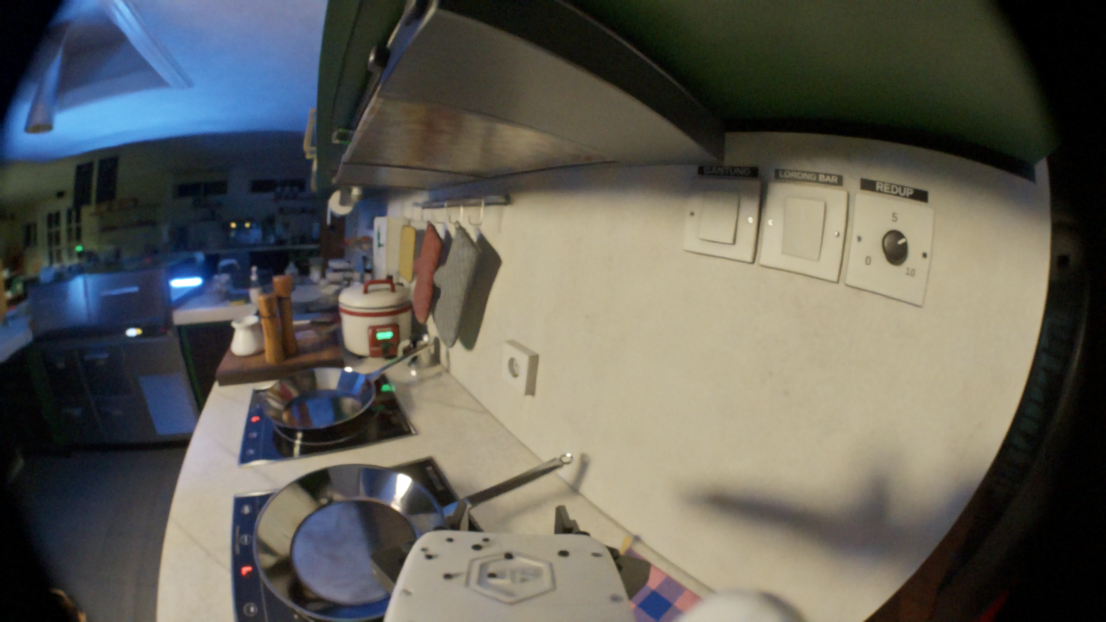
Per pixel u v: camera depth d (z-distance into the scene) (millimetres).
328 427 533
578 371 498
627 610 82
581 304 483
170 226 3129
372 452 546
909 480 129
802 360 240
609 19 157
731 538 286
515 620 76
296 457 469
